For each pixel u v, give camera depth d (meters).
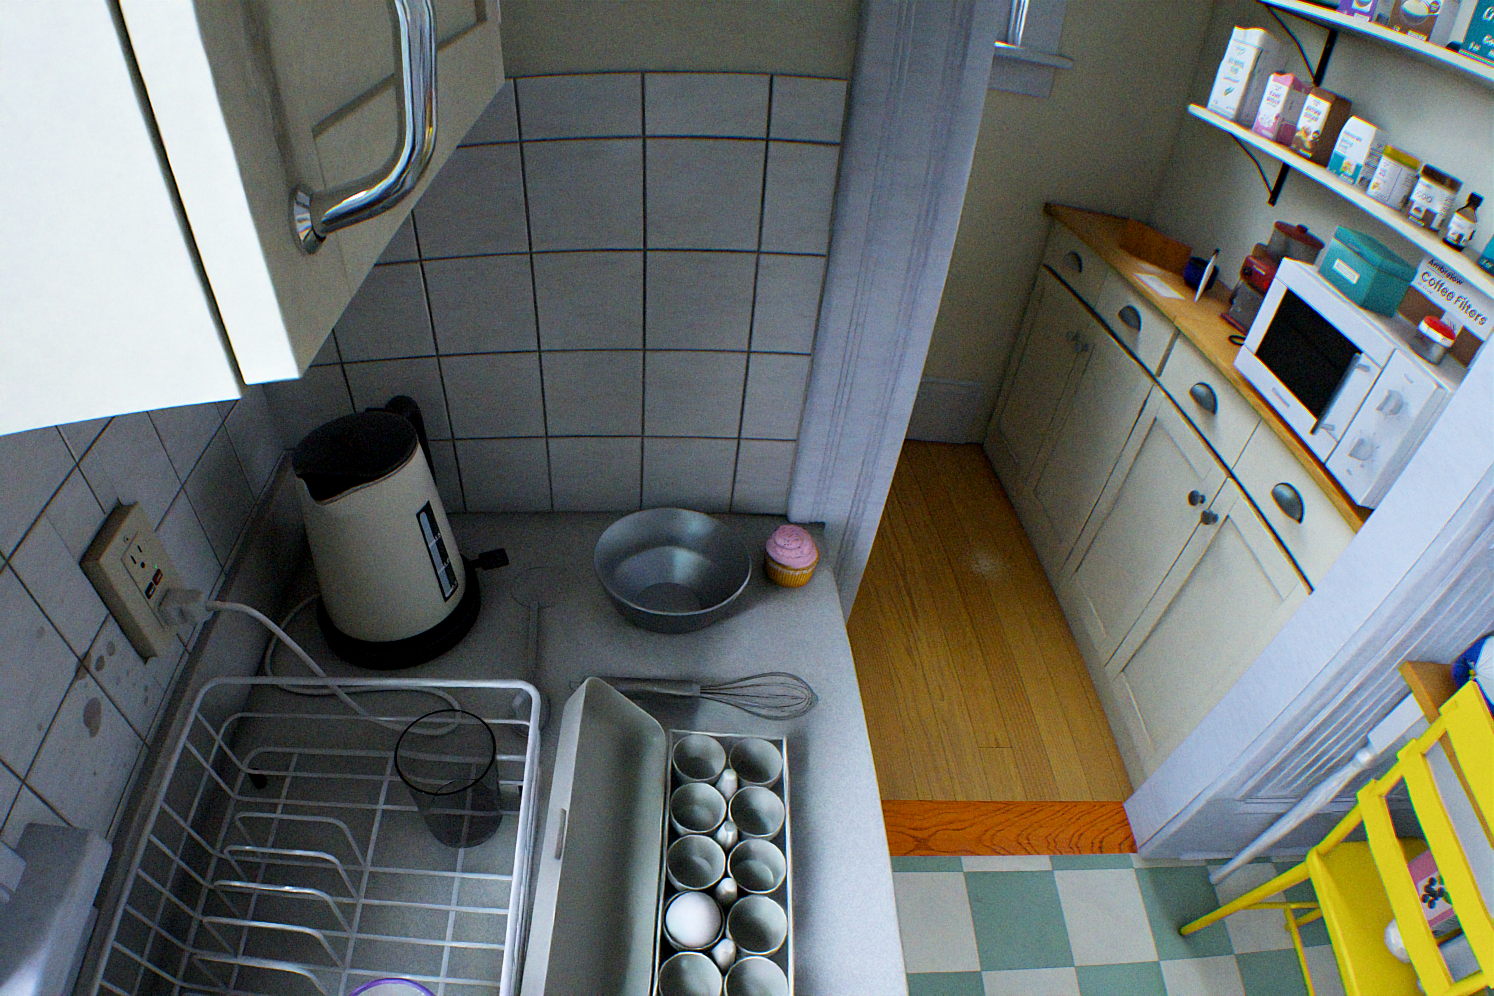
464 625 0.793
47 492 0.480
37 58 0.122
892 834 1.589
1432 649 0.848
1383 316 0.782
